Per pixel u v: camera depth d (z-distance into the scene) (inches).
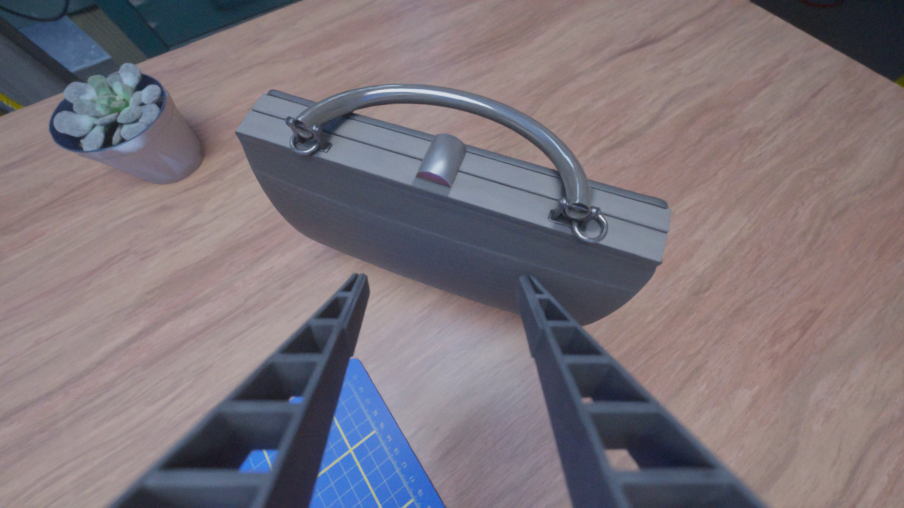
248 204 11.12
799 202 11.25
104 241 10.54
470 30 14.88
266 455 8.11
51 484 7.92
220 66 13.85
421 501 7.75
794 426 8.49
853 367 9.08
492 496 7.86
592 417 2.44
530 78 13.64
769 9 70.82
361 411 8.51
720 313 9.68
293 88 13.35
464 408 8.63
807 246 10.58
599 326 9.51
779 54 14.31
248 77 13.59
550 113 12.85
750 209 11.13
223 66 13.85
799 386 8.88
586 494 2.24
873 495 7.90
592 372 2.92
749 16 15.38
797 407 8.67
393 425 8.38
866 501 7.85
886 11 70.71
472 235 5.39
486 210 4.91
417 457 8.18
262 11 28.06
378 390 8.80
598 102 13.10
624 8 15.58
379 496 7.78
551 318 3.68
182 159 10.92
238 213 10.98
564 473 2.64
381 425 8.38
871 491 7.94
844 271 10.23
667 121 12.71
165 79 13.52
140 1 23.33
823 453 8.25
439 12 15.40
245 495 2.02
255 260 10.30
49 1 29.51
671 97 13.23
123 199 11.18
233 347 9.23
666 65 14.00
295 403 2.38
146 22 24.57
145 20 24.32
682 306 9.76
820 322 9.59
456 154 5.01
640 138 12.36
